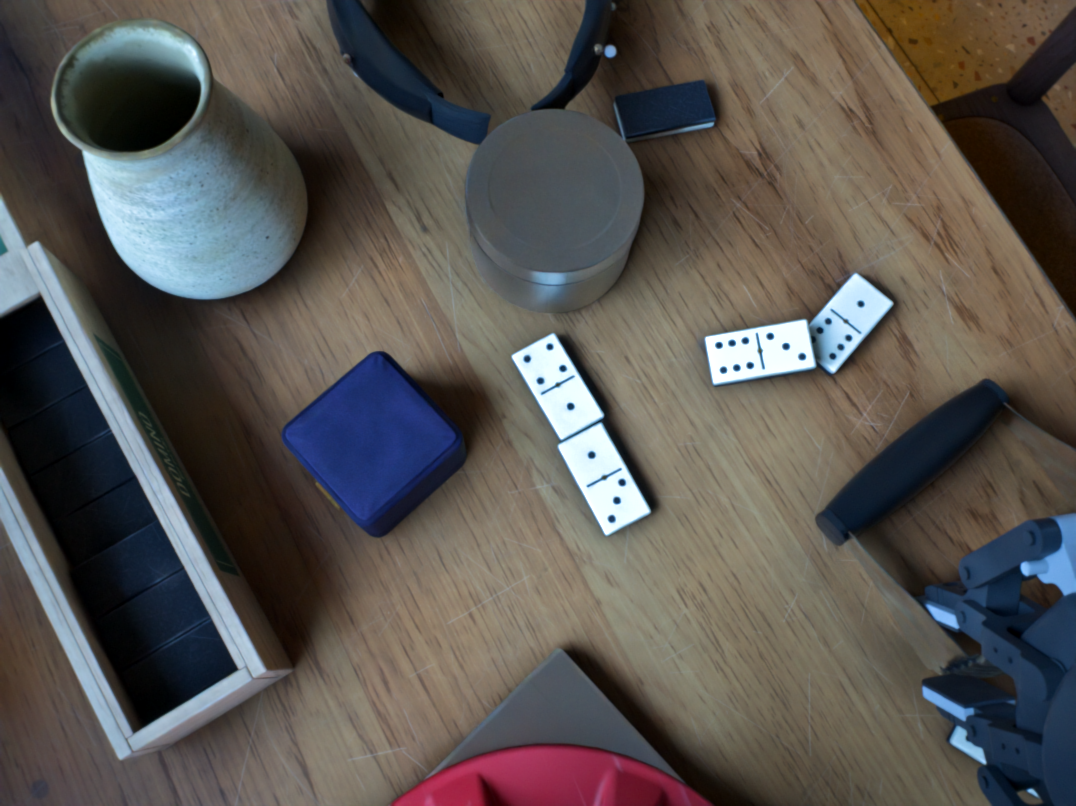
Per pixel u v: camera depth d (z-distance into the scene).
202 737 0.412
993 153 0.812
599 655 0.425
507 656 0.424
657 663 0.425
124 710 0.378
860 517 0.419
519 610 0.429
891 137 0.493
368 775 0.410
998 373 0.463
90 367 0.400
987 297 0.473
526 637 0.426
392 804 0.385
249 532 0.434
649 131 0.482
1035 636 0.322
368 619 0.426
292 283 0.465
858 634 0.430
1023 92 0.826
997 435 0.455
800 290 0.471
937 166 0.490
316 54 0.496
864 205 0.483
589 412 0.444
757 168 0.487
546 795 0.387
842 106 0.497
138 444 0.392
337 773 0.410
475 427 0.449
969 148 0.812
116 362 0.426
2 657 0.418
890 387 0.460
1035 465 0.452
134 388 0.431
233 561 0.426
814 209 0.482
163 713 0.386
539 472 0.445
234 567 0.418
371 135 0.486
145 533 0.403
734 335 0.453
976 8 1.393
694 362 0.460
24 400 0.424
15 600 0.424
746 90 0.498
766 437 0.452
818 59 0.504
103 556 0.400
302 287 0.464
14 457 0.419
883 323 0.468
